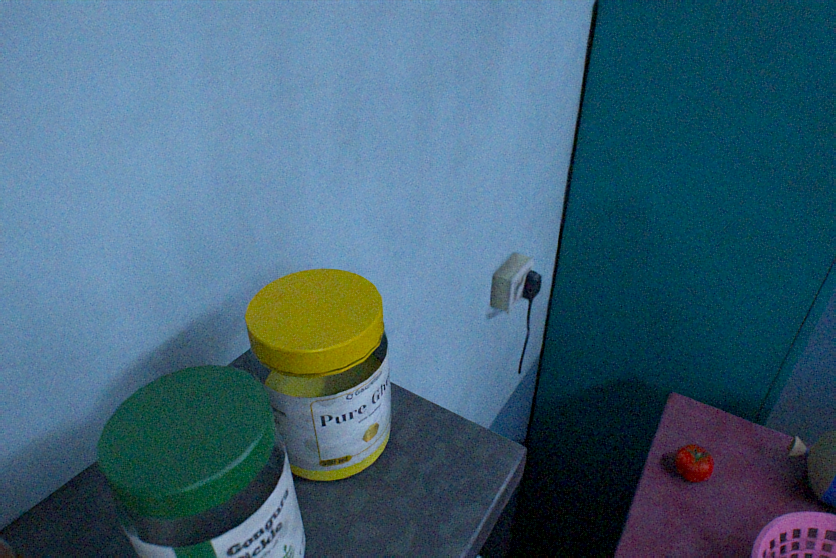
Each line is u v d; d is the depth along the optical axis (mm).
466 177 701
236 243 400
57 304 300
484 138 712
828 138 825
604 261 1139
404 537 305
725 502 834
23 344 291
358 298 313
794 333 986
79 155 287
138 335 351
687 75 892
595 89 986
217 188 370
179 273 364
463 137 660
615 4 903
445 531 308
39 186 274
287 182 427
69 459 334
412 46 515
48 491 329
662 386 1200
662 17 873
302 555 276
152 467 203
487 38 637
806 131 836
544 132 905
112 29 282
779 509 824
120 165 307
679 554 765
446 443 362
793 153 859
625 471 1382
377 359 362
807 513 723
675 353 1144
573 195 1109
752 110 863
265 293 318
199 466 204
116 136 300
